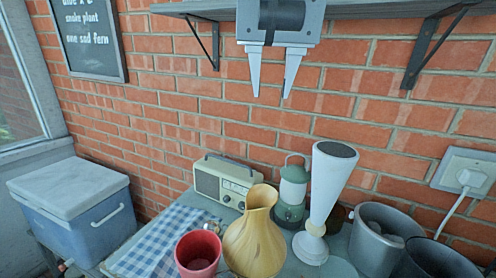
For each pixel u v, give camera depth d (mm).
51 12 921
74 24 896
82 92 1087
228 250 480
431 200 552
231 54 654
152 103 883
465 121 468
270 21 276
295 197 594
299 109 621
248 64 642
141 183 1137
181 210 691
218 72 696
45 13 983
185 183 974
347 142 597
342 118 581
